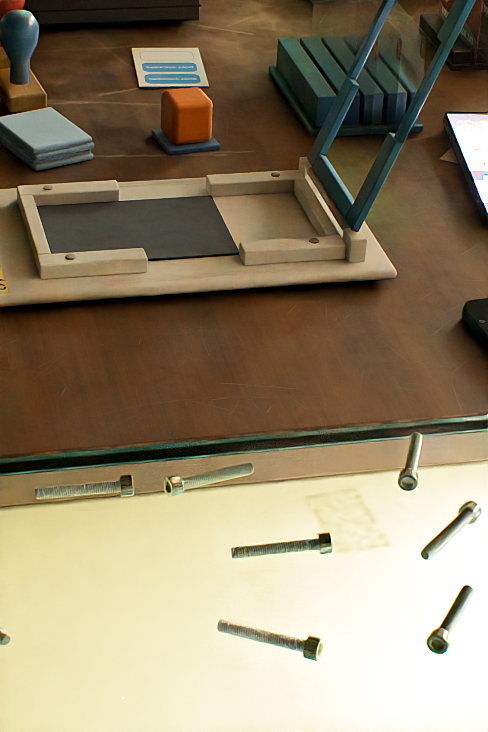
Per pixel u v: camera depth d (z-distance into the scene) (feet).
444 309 3.371
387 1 3.549
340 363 3.185
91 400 3.043
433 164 3.929
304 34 4.575
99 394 3.060
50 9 4.468
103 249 3.430
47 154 3.794
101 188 3.601
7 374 3.102
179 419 3.005
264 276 3.378
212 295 3.377
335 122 3.627
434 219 3.697
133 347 3.199
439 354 3.228
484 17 4.570
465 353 3.235
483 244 3.609
